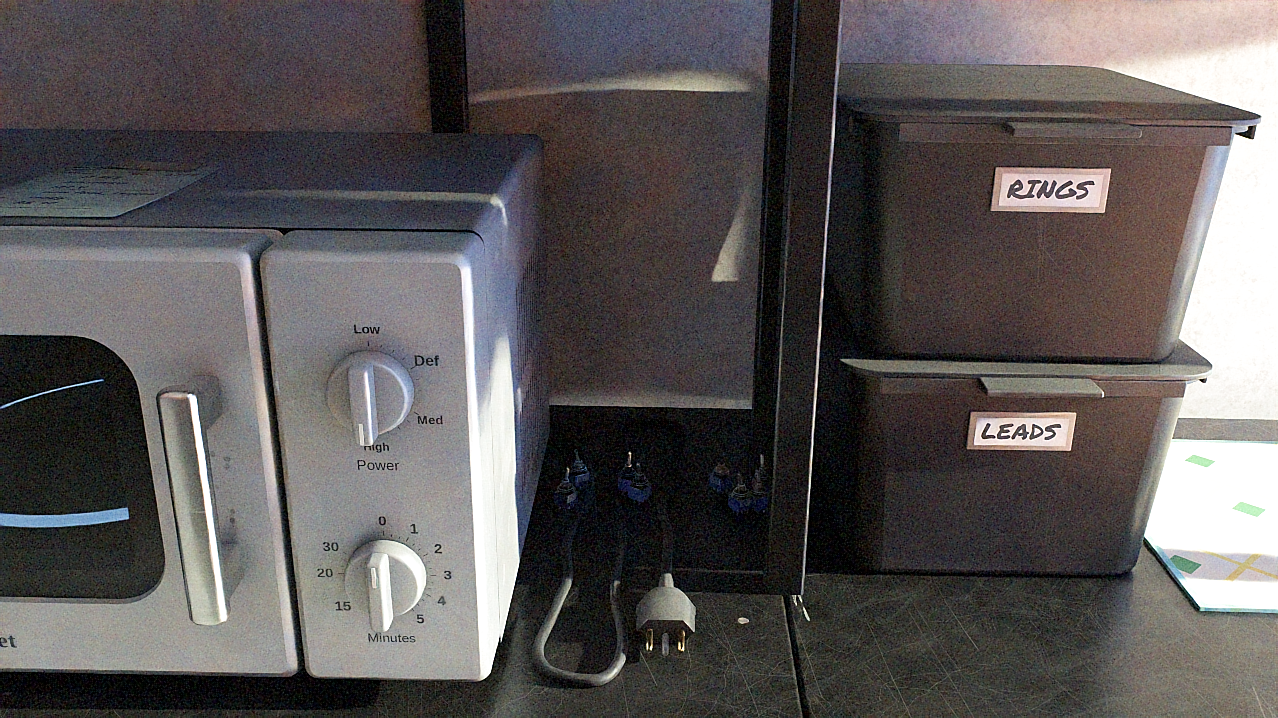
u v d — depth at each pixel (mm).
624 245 1012
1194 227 662
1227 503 852
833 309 802
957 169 654
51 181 672
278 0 948
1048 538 742
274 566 592
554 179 993
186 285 539
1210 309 1013
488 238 584
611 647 677
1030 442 711
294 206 616
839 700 631
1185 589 739
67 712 617
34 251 537
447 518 579
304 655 613
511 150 786
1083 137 633
